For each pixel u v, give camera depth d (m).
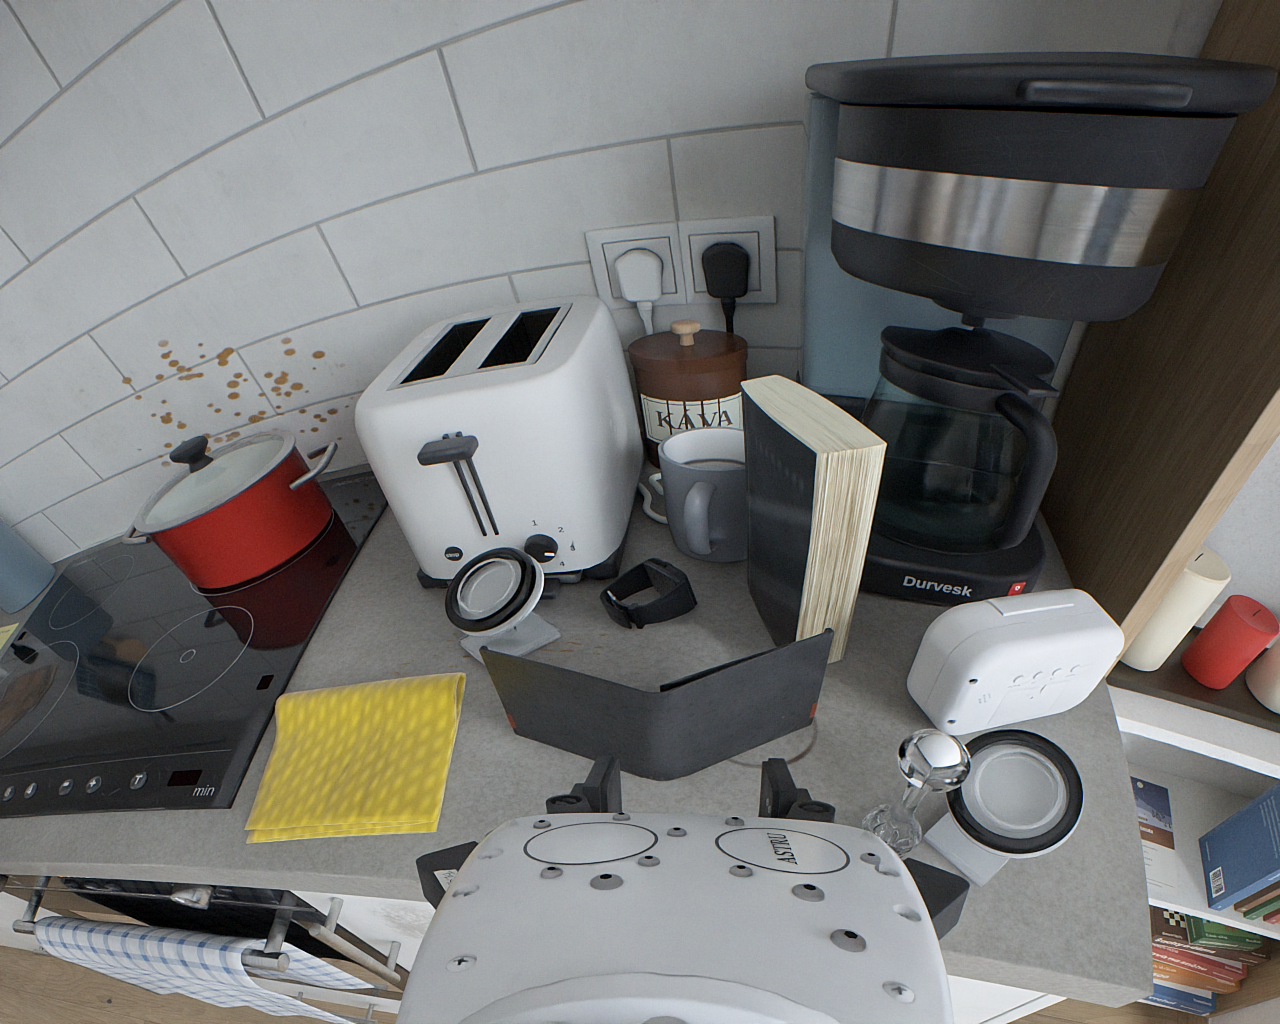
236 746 0.473
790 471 0.227
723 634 0.381
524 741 0.403
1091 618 0.223
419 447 0.306
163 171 0.194
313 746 0.446
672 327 0.297
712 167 0.177
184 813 0.479
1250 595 0.315
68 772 0.542
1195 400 0.137
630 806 0.372
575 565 0.395
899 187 0.095
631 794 0.373
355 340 0.389
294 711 0.448
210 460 0.438
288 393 0.460
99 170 0.183
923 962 0.090
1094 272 0.089
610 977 0.072
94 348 0.375
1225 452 0.135
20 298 0.294
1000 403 0.183
